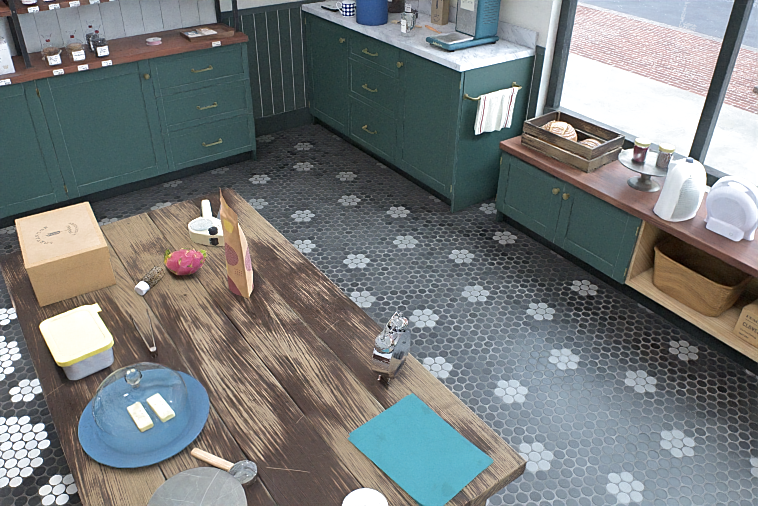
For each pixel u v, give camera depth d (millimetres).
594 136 3175
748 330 2529
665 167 2761
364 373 1425
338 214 3580
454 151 3387
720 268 2810
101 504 1128
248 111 3917
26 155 3252
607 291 3012
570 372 2550
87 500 1134
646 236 2793
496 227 3489
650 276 2933
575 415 2359
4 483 2055
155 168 3724
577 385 2489
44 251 1588
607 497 2059
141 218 1977
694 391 2465
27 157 3260
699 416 2356
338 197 3746
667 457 2196
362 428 1287
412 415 1320
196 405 1325
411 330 2755
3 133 3133
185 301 1631
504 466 1217
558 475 2132
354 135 4197
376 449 1243
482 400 2418
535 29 3335
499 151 3607
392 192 3808
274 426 1292
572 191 2976
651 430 2299
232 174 3978
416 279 3071
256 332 1535
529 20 3348
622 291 2995
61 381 1383
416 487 1171
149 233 1904
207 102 3731
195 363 1441
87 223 1705
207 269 1752
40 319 1559
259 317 1583
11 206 3320
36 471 2101
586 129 3191
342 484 1178
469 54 3251
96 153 3474
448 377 2519
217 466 1188
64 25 3386
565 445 2240
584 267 3149
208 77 3660
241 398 1355
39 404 2353
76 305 1608
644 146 2759
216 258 1798
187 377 1383
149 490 1157
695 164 2519
